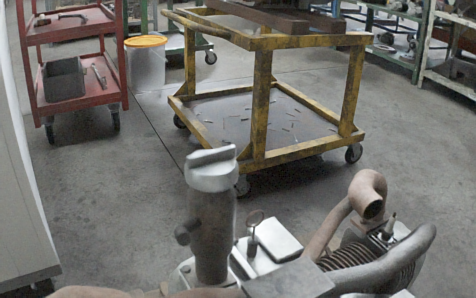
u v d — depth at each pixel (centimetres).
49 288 80.6
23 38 122.7
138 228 110.9
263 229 51.7
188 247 104.7
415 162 149.5
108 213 116.4
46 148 152.3
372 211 46.0
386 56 267.2
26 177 65.1
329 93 220.4
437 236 106.4
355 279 37.3
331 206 122.9
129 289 89.1
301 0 123.1
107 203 121.0
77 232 106.9
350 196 46.6
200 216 35.5
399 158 152.5
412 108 206.5
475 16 206.0
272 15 107.4
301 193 129.6
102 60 206.3
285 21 101.9
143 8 217.0
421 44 231.2
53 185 128.1
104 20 155.0
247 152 116.5
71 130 168.4
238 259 45.5
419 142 166.7
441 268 93.3
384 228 54.5
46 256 75.2
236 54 291.7
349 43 112.3
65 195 123.3
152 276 93.9
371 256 53.9
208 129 142.3
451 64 216.9
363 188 45.5
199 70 251.7
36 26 153.4
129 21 357.5
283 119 152.3
